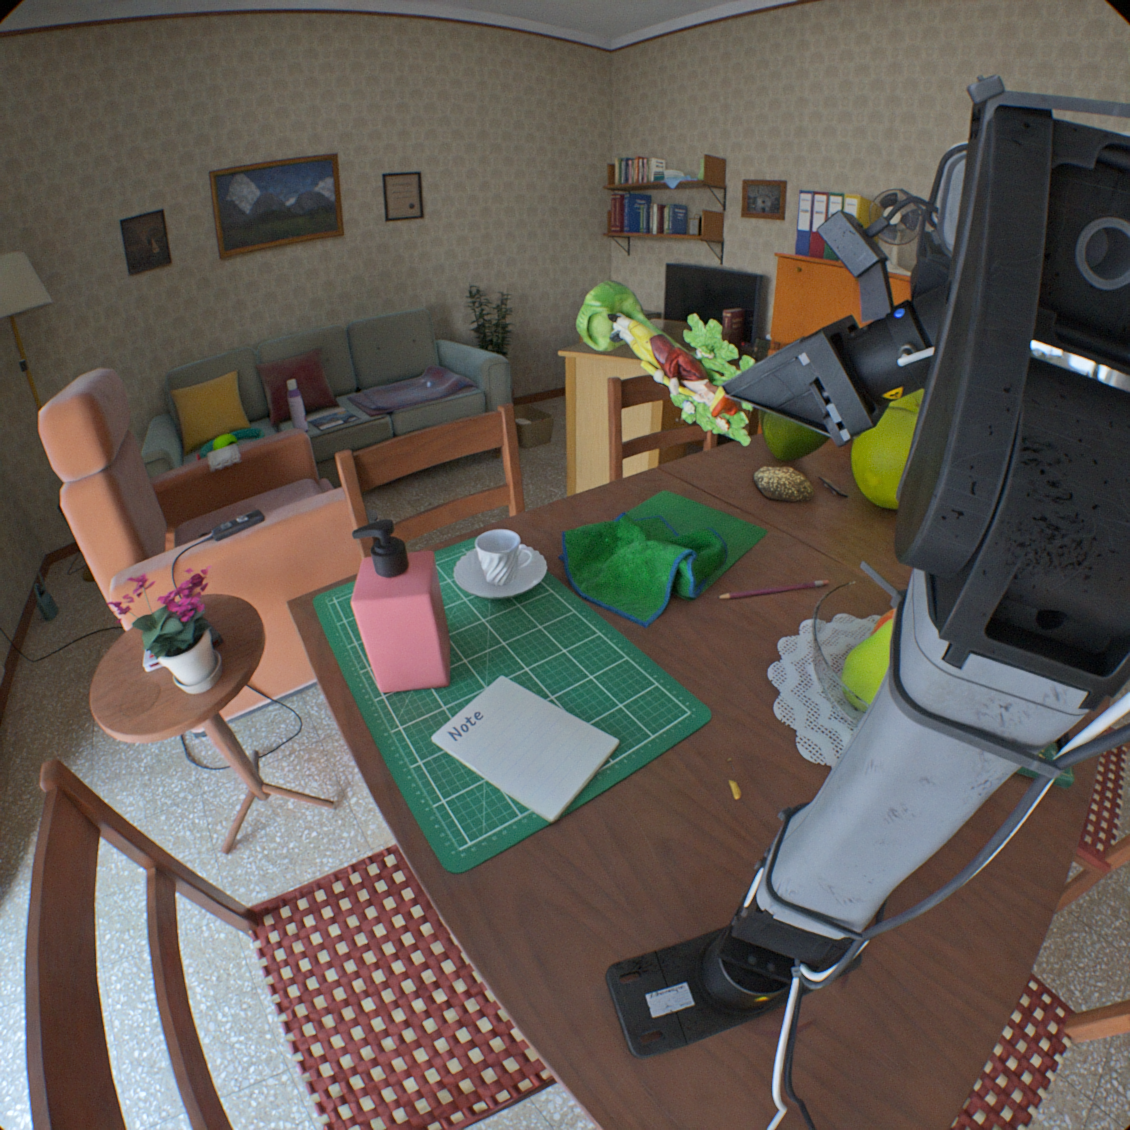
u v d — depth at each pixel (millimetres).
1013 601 103
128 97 1379
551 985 309
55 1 920
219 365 2221
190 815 1137
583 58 2562
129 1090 547
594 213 3311
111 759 1242
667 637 616
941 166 204
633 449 1372
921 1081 212
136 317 1994
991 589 96
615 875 383
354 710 525
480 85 2365
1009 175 64
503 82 2422
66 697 1424
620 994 294
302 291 2507
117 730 714
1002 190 66
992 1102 321
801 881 198
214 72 1552
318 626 635
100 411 900
